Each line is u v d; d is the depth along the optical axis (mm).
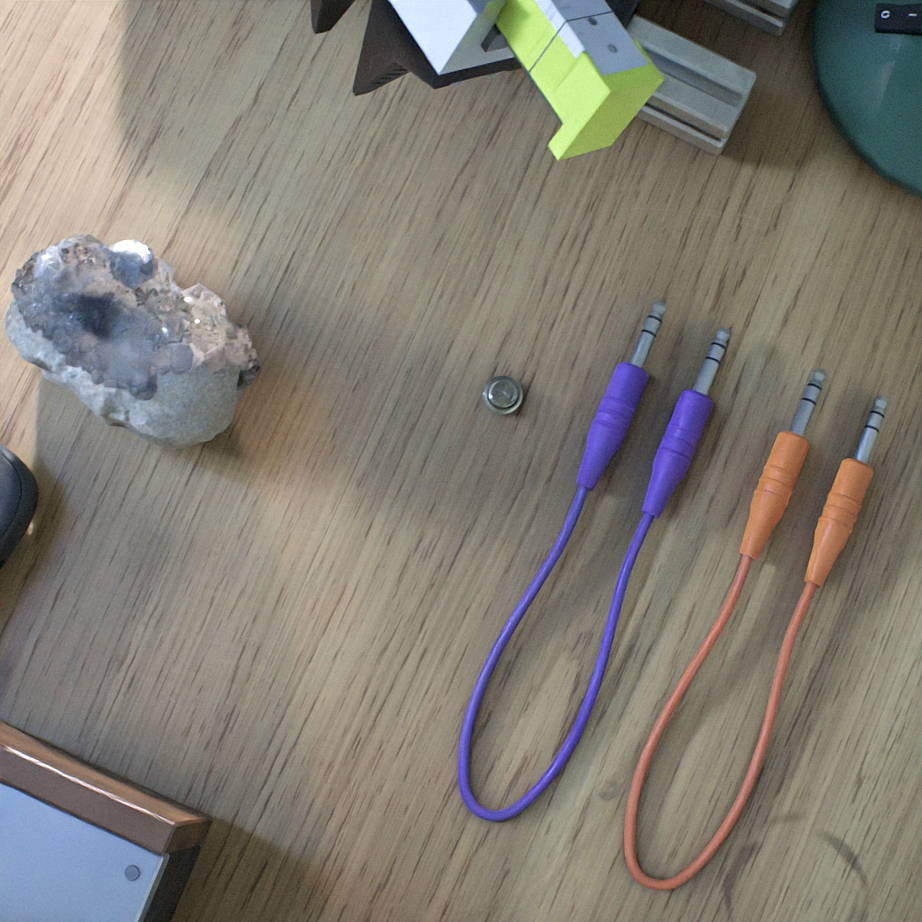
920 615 638
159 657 639
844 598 640
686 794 627
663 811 626
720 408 653
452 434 653
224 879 623
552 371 657
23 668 638
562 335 659
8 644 640
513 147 674
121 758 632
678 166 671
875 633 637
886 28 654
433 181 671
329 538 646
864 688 633
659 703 633
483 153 673
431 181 671
